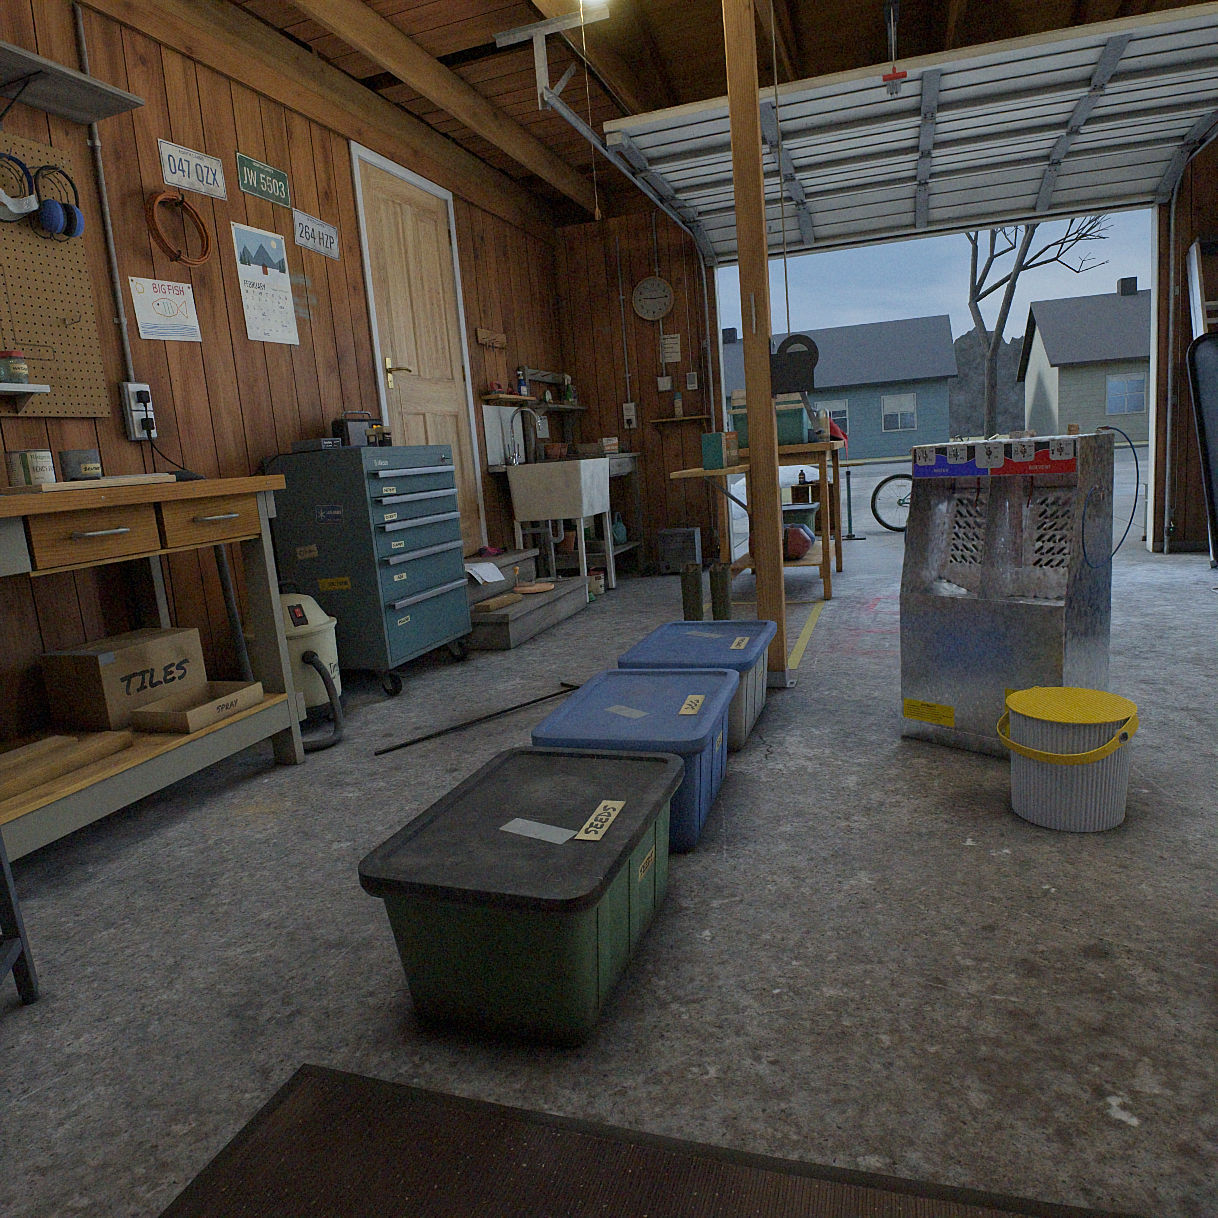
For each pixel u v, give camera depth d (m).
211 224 3.023
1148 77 3.391
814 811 1.978
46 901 1.821
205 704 2.258
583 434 6.296
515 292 5.480
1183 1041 1.133
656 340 5.980
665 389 5.988
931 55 3.226
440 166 4.549
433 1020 1.322
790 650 3.523
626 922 1.396
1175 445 5.055
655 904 1.560
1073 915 1.461
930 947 1.411
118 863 1.990
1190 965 1.292
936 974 1.338
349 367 3.799
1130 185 4.701
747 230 2.737
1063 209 4.917
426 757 2.578
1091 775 1.728
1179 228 4.827
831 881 1.656
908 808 1.949
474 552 4.899
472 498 4.887
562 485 4.938
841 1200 0.939
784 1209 0.935
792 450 4.418
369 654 3.250
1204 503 5.062
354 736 2.844
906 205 4.997
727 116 3.679
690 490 6.112
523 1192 0.987
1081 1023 1.192
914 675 2.350
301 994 1.424
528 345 5.662
